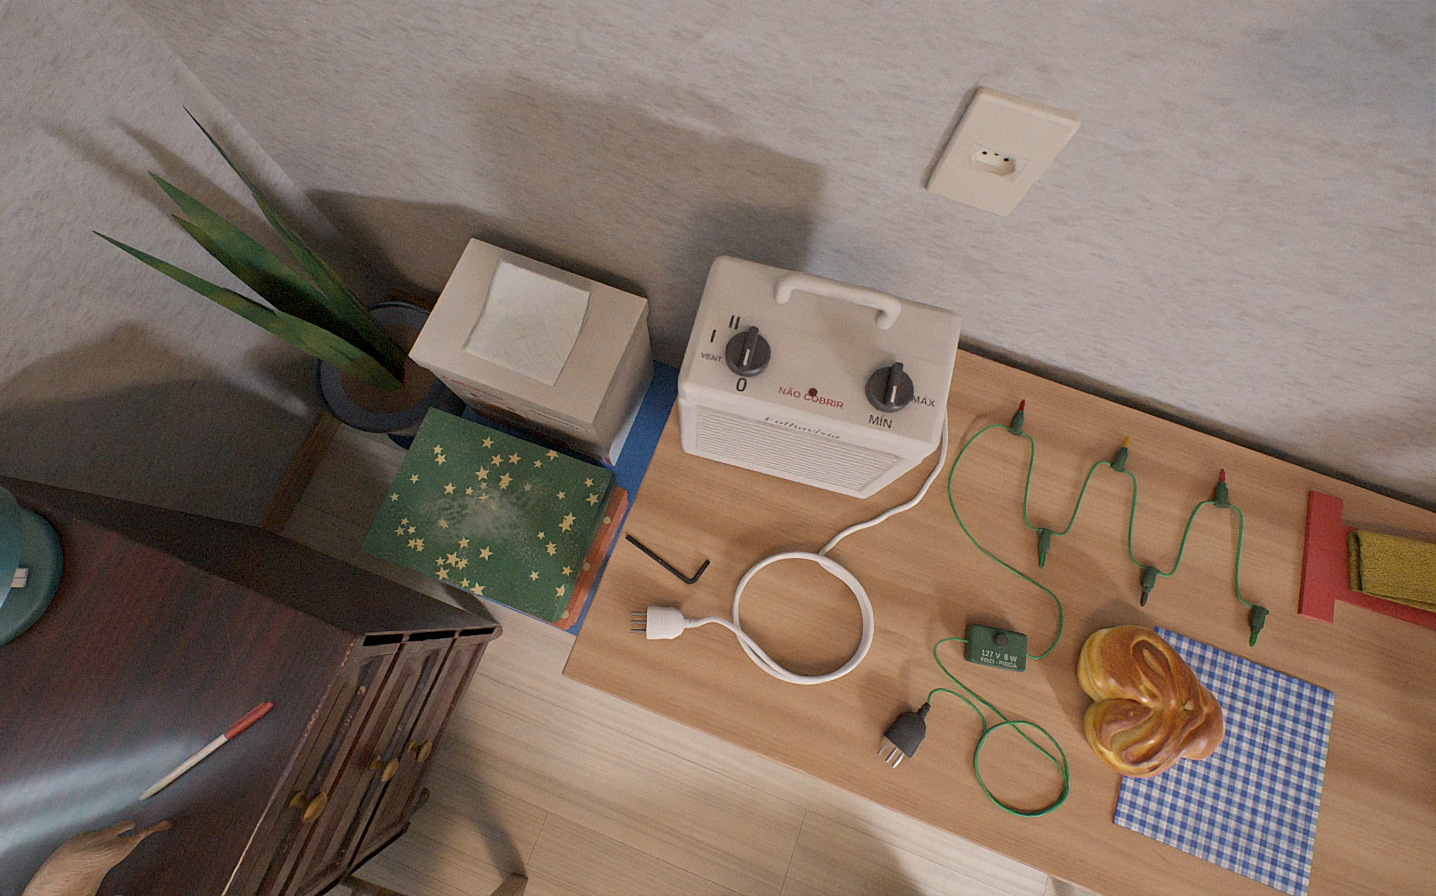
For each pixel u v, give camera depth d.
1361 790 0.690
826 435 0.557
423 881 1.296
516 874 1.296
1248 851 0.673
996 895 1.296
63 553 0.714
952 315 0.557
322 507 1.482
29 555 0.693
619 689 0.710
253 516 1.383
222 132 1.010
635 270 1.002
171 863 0.639
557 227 0.965
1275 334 0.632
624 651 0.720
